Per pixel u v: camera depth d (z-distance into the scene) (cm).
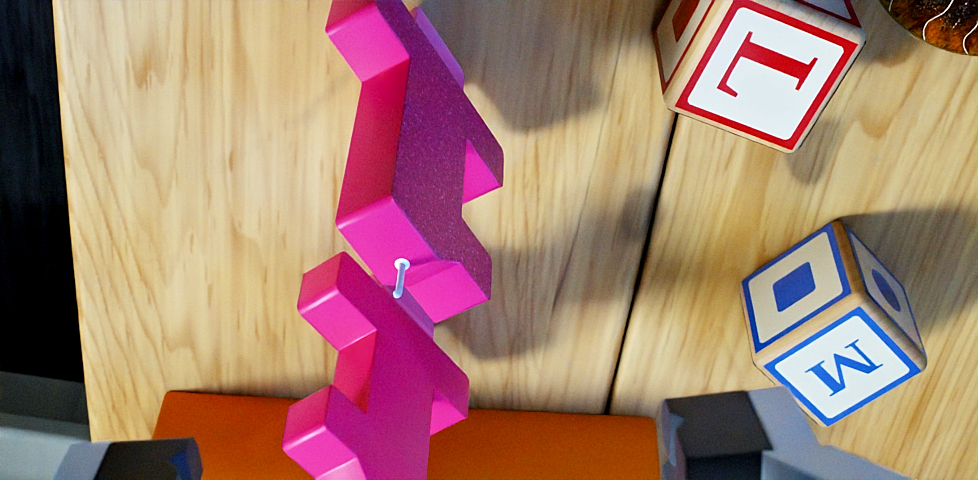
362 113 28.4
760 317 34.5
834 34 27.9
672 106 29.2
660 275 36.3
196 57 32.6
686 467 14.1
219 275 36.8
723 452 14.1
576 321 37.4
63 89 33.3
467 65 32.6
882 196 34.5
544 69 32.5
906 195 34.4
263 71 32.8
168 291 37.2
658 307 37.0
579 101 33.1
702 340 37.7
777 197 34.6
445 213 27.2
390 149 26.5
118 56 32.7
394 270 26.1
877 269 34.7
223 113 33.6
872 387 34.0
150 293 37.3
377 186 25.6
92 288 37.3
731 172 34.2
